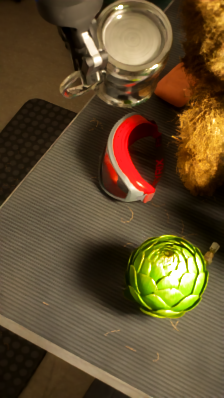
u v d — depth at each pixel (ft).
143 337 3.649
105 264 3.892
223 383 3.504
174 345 3.621
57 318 3.718
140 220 4.047
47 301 3.774
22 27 9.109
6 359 6.574
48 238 3.993
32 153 7.920
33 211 4.097
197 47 3.367
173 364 3.564
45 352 6.608
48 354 6.625
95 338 3.651
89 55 2.898
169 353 3.597
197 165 3.801
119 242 3.968
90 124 4.453
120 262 3.897
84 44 2.885
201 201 4.111
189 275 3.363
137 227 4.021
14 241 3.987
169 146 4.342
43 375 6.512
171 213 4.069
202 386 3.498
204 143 3.690
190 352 3.598
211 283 3.813
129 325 3.687
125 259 3.907
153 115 4.484
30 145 7.985
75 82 8.551
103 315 3.722
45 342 3.662
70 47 2.968
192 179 3.950
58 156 4.317
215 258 3.899
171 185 4.179
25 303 3.770
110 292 3.796
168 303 3.382
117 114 4.495
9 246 3.969
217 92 3.624
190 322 3.690
